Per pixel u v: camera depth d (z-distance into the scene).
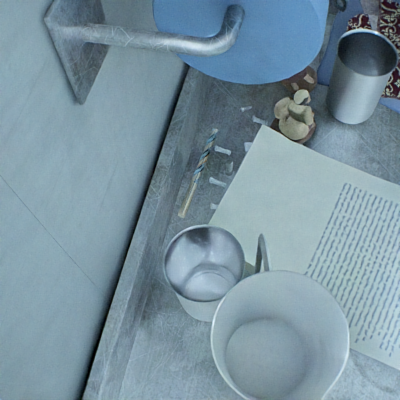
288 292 0.447
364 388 0.485
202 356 0.511
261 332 0.516
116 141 0.409
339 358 0.390
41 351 0.337
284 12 0.281
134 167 0.476
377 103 0.643
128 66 0.398
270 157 0.611
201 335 0.521
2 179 0.246
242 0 0.281
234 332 0.517
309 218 0.572
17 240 0.274
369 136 0.620
